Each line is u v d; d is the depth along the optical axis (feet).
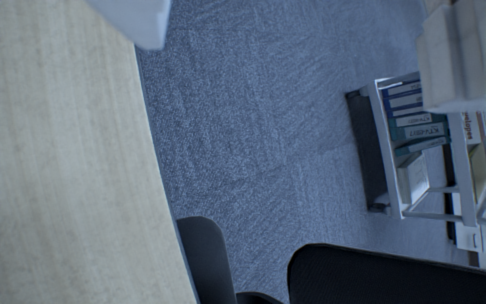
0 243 0.258
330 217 4.110
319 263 0.927
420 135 3.761
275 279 3.431
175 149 2.857
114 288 0.321
